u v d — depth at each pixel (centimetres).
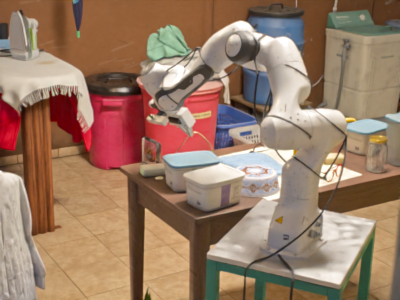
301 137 200.5
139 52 535.9
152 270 365.7
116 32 521.9
